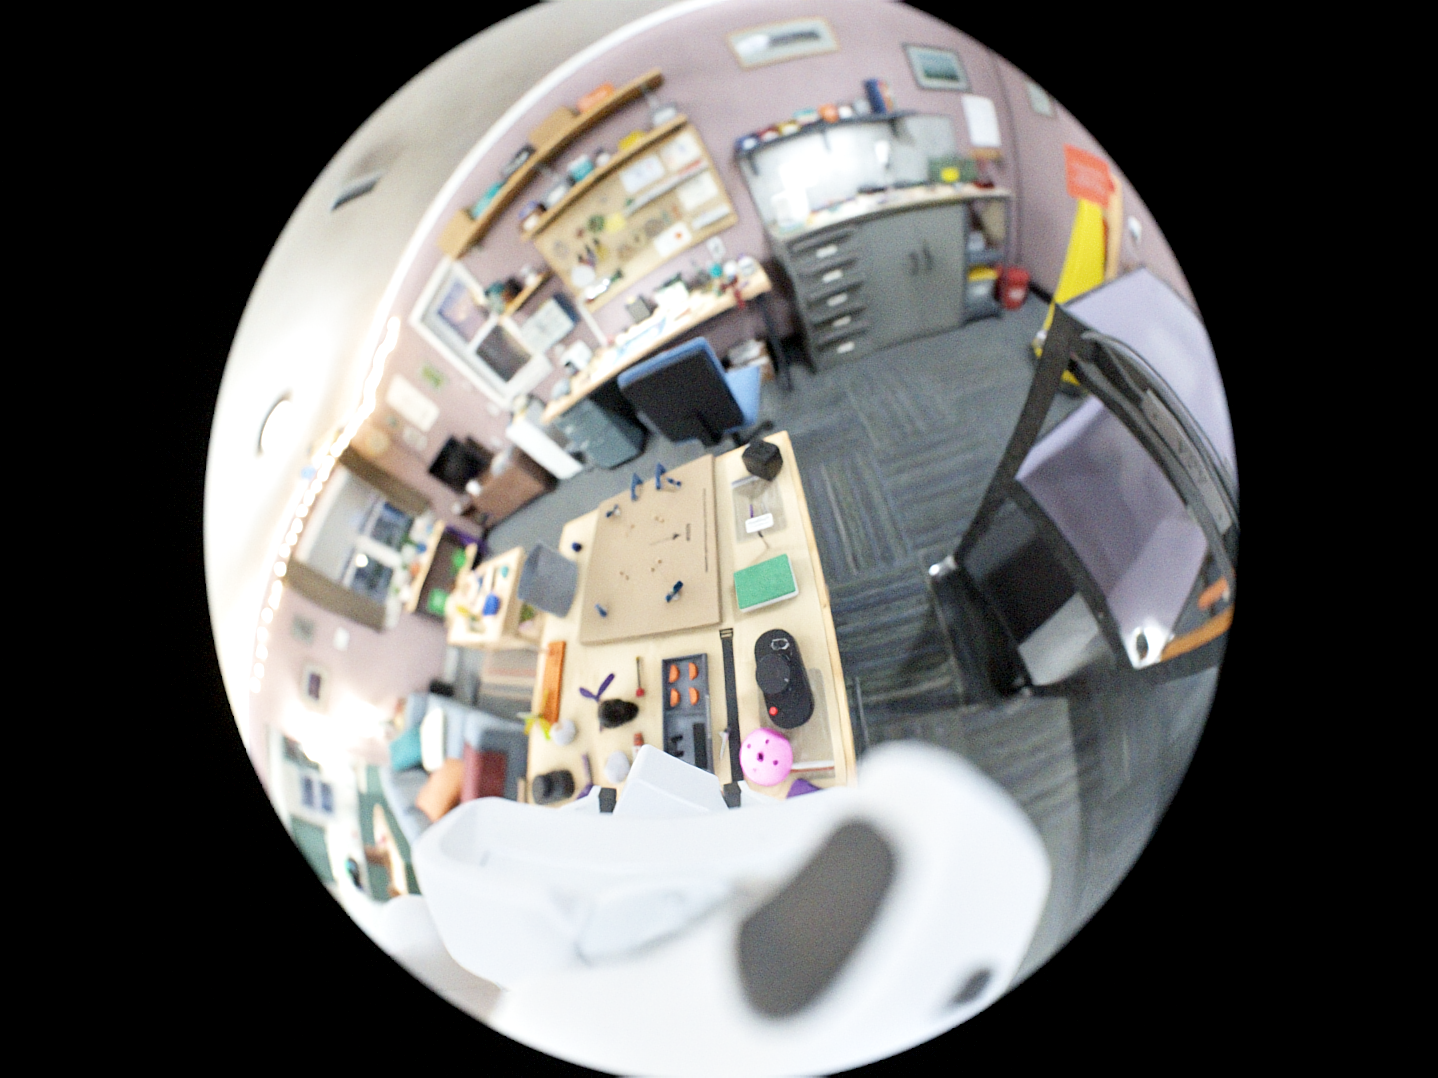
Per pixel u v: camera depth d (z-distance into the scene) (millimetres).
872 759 851
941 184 917
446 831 51
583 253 1457
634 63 530
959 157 736
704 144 1015
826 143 969
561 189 1017
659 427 1291
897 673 953
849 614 1141
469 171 777
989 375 1264
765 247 1563
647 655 494
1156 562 218
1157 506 238
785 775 310
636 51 460
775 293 1832
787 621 416
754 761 314
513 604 1631
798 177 1173
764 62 567
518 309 1672
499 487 2624
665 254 1551
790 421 1787
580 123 718
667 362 990
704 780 162
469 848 51
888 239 1121
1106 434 370
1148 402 116
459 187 832
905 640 993
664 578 533
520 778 974
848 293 1408
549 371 2159
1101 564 314
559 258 1446
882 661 1000
